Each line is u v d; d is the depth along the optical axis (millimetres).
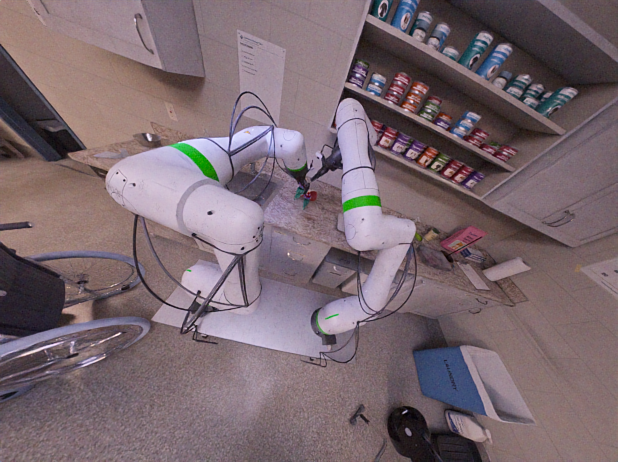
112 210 1529
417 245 1267
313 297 823
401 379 1310
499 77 575
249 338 612
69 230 1270
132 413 775
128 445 706
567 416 781
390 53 676
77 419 704
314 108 911
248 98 924
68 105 1129
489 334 1238
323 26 659
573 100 612
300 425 948
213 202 222
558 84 634
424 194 1194
